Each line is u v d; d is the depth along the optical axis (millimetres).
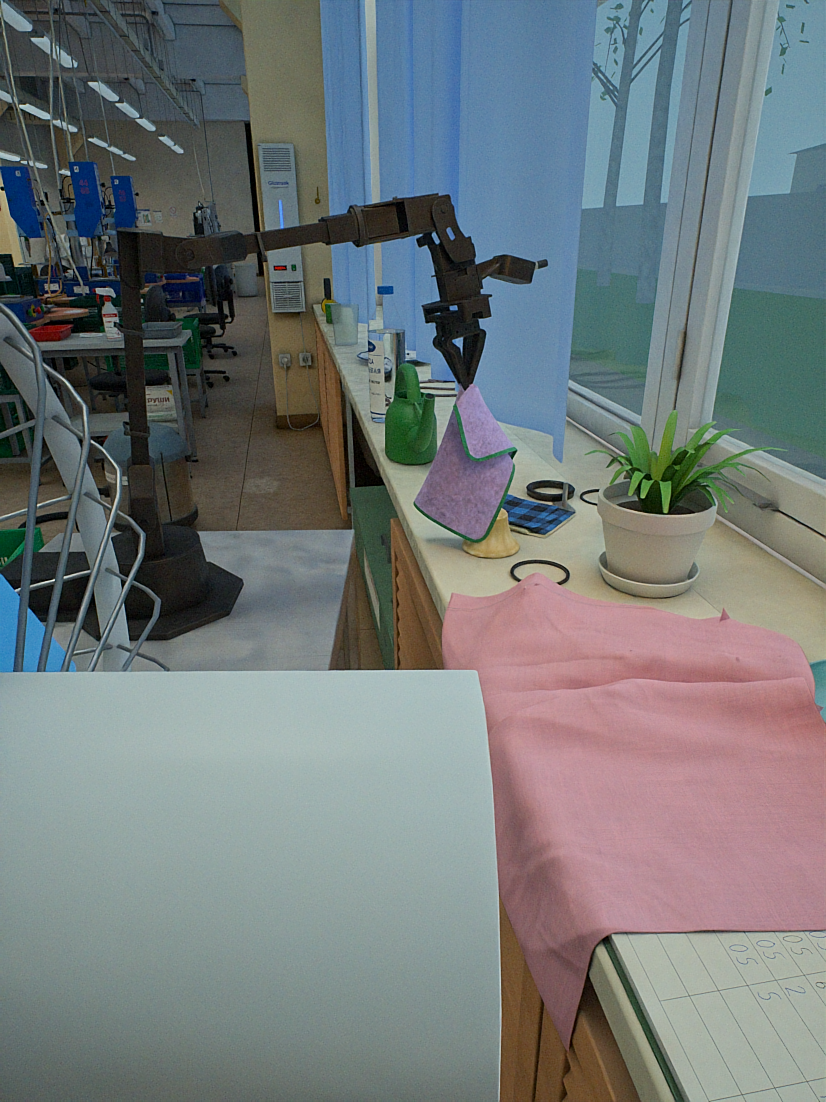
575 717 641
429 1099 115
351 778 124
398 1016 111
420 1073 114
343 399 4790
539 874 542
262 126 4084
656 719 640
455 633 819
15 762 128
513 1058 731
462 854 117
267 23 3894
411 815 120
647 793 579
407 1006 111
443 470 979
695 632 729
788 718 632
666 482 812
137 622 876
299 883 115
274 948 113
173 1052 113
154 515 851
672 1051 391
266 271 4395
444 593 907
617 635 725
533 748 627
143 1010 112
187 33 13514
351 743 130
